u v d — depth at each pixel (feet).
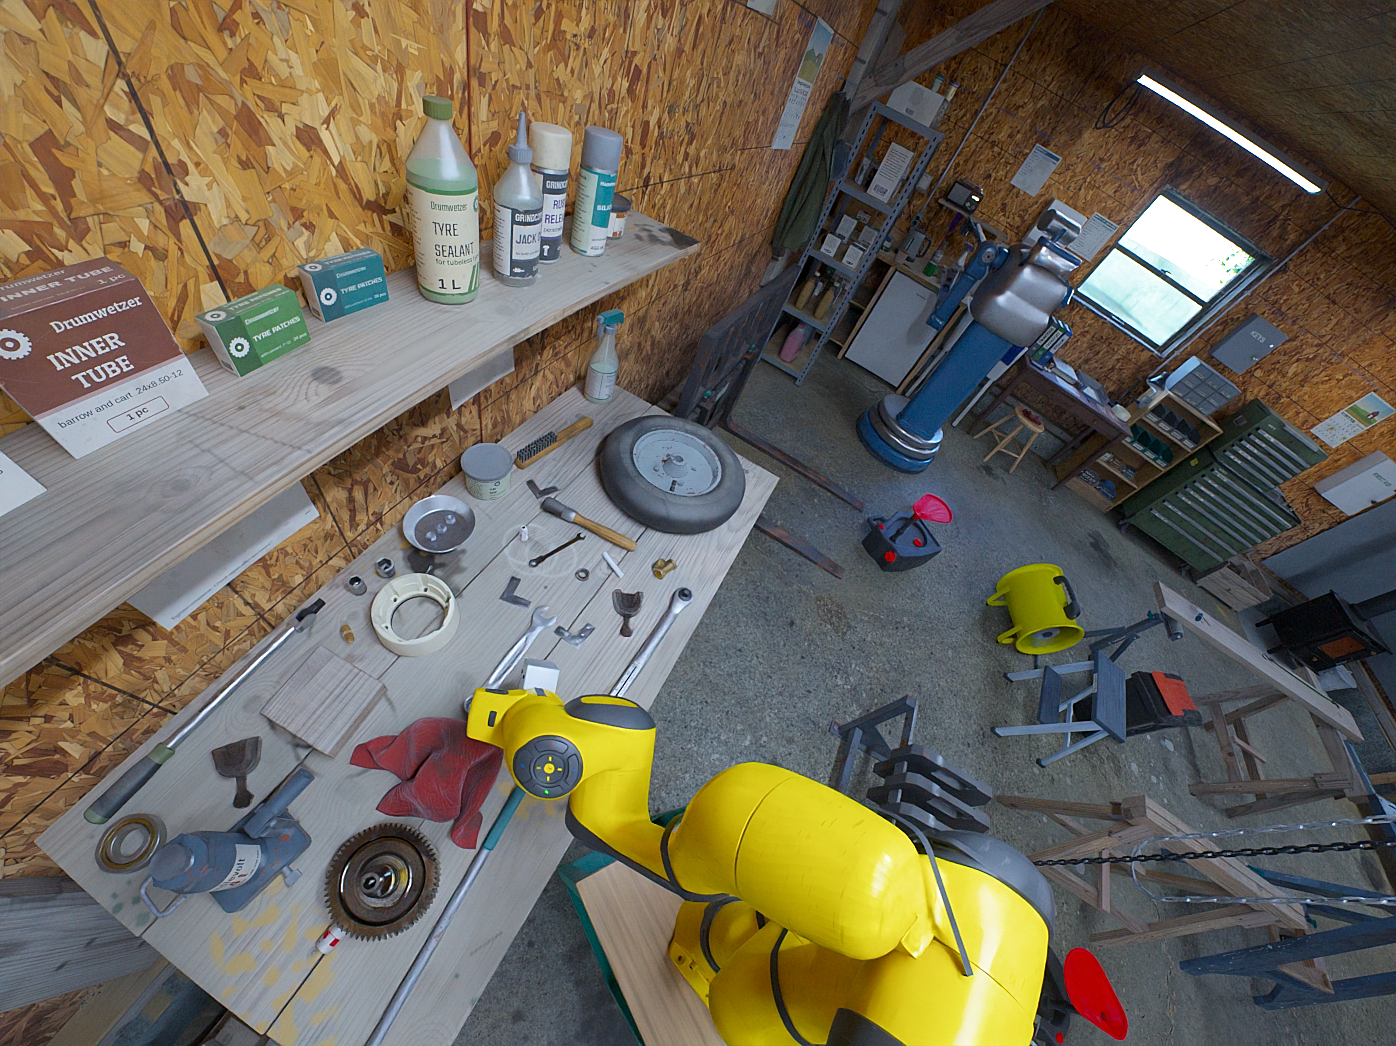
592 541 3.508
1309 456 9.398
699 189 4.408
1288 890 7.061
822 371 12.056
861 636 7.460
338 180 1.600
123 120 1.004
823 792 1.096
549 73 2.122
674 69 2.929
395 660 2.633
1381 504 10.112
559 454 3.892
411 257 2.114
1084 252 10.126
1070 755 7.349
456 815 2.244
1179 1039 5.095
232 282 1.477
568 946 4.196
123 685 1.830
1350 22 3.622
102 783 1.846
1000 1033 0.743
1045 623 7.431
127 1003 2.460
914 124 6.801
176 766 1.988
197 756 2.041
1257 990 5.778
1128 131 8.337
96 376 1.087
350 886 1.889
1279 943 4.871
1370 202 7.172
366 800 2.194
